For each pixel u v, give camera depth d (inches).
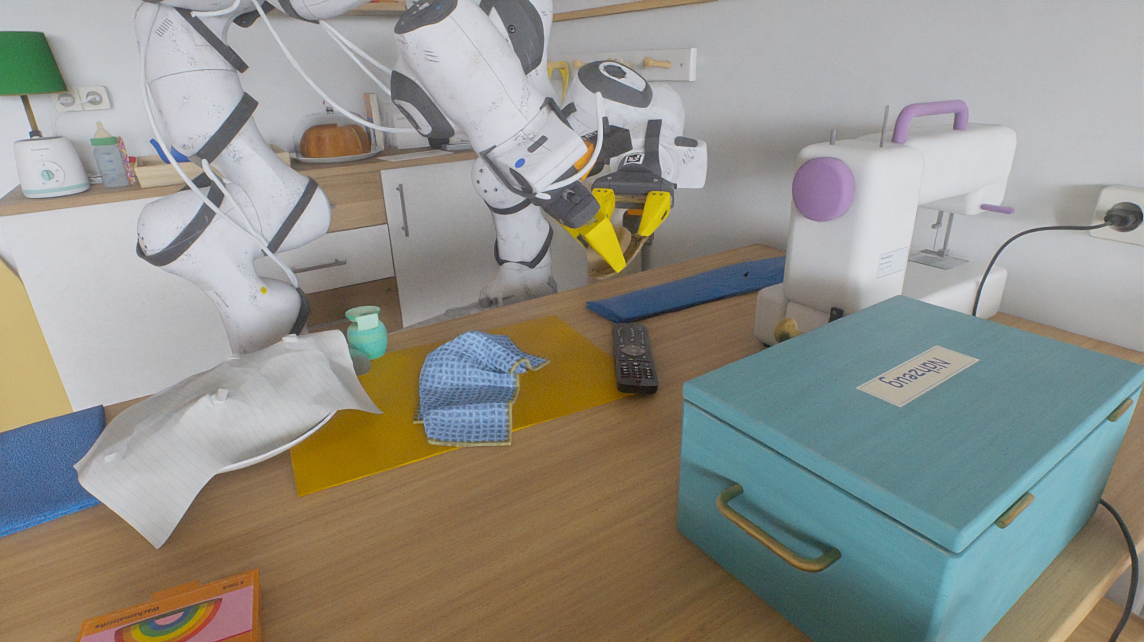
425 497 22.68
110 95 70.47
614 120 33.72
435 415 26.63
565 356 33.07
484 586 18.72
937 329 21.49
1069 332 34.16
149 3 29.66
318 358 27.18
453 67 20.92
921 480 13.92
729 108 51.90
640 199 30.74
